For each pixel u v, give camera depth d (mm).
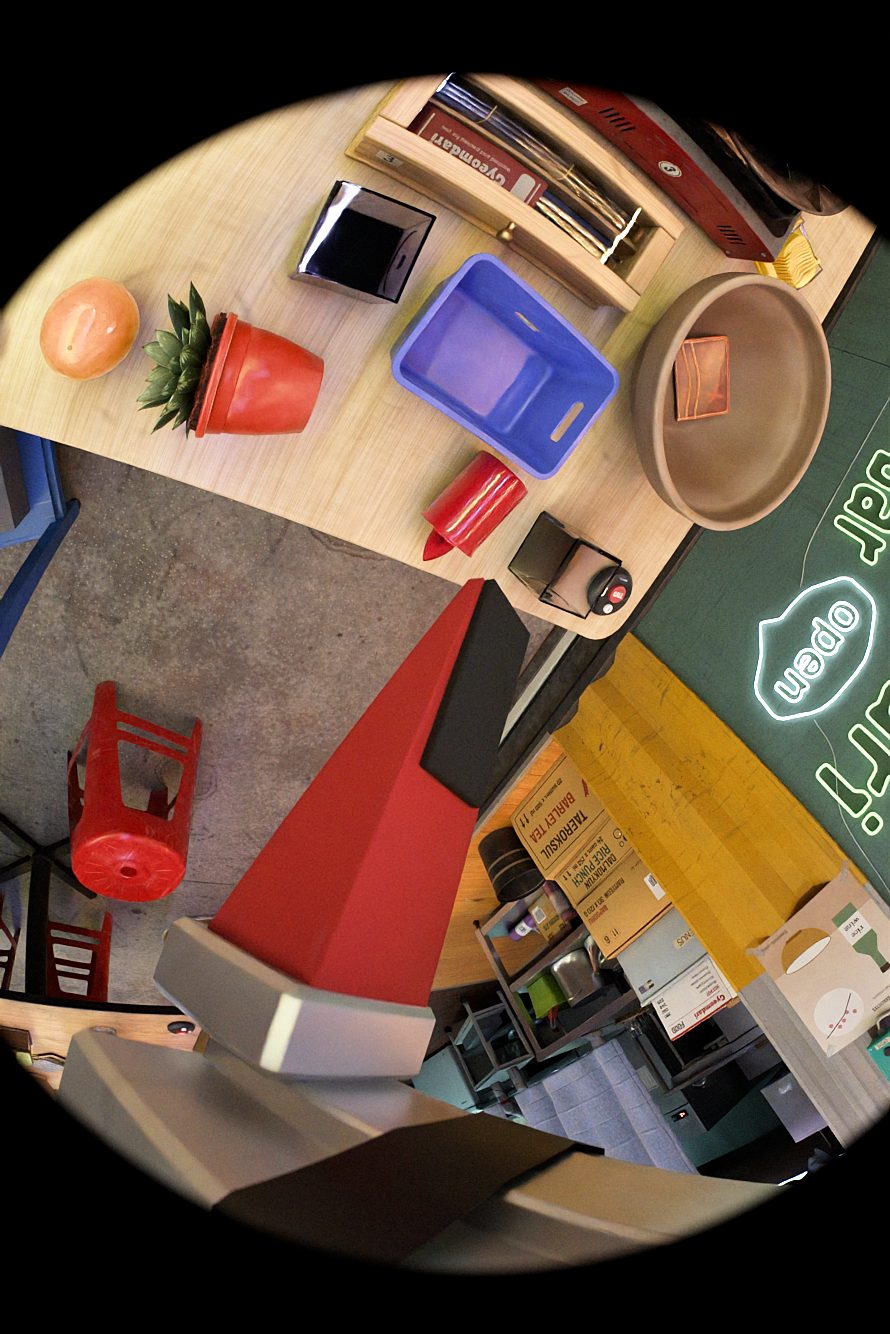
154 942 1957
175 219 265
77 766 1310
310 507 474
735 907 1125
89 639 1129
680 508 490
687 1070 1931
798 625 1156
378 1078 57
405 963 64
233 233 294
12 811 1273
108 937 1655
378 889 61
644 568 705
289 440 427
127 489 978
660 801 1348
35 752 1214
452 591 1528
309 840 65
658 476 463
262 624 1336
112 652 1180
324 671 1510
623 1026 2217
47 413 310
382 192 316
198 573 1175
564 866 1687
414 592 1477
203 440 393
